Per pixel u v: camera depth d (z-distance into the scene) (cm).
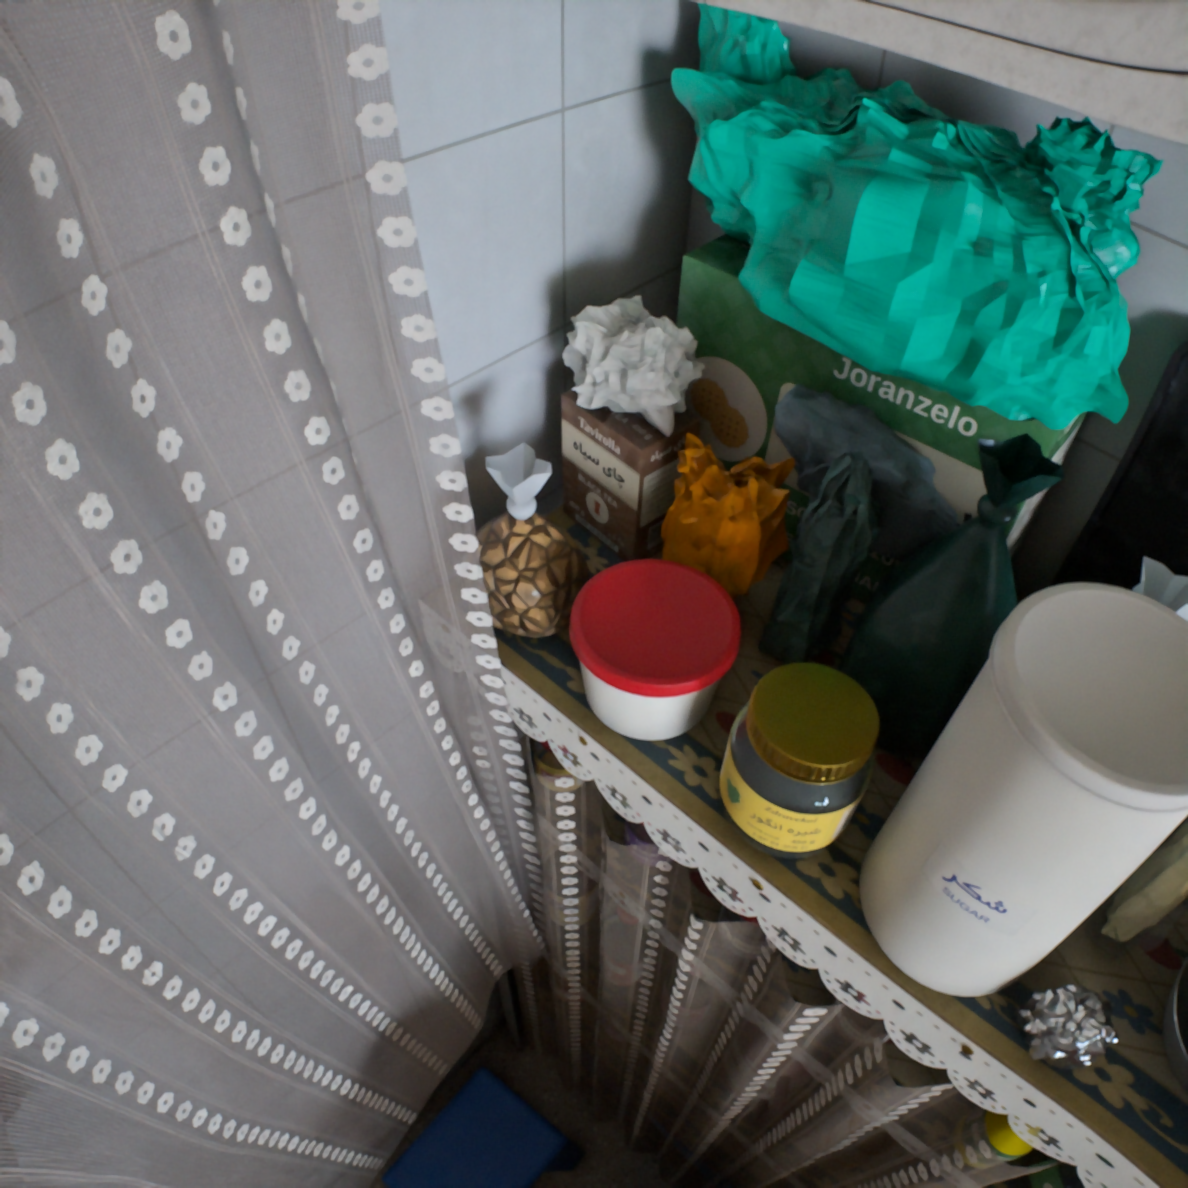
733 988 76.8
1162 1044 44.7
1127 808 31.3
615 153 62.4
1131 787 30.8
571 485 71.8
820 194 50.4
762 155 51.4
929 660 50.7
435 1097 158.6
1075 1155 44.1
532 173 57.6
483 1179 130.5
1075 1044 42.0
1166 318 50.2
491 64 50.1
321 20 31.4
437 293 57.0
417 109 48.2
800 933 52.8
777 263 54.2
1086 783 31.7
